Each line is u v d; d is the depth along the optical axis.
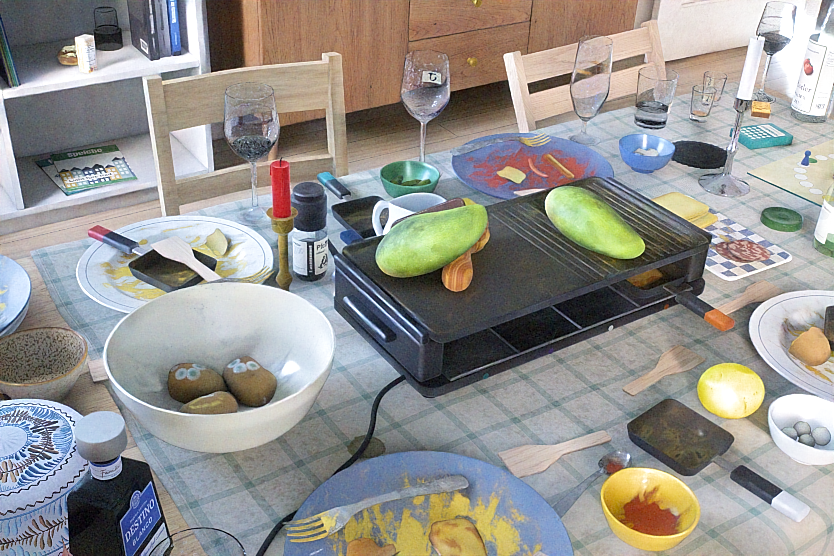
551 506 0.994
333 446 1.057
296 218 1.279
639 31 2.158
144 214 3.026
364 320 1.143
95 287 1.265
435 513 0.968
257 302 1.139
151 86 1.700
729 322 1.192
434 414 1.110
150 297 1.273
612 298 1.266
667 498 0.978
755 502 1.005
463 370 1.123
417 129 3.668
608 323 1.225
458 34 3.360
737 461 1.063
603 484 0.961
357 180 1.597
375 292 1.138
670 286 1.265
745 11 4.508
